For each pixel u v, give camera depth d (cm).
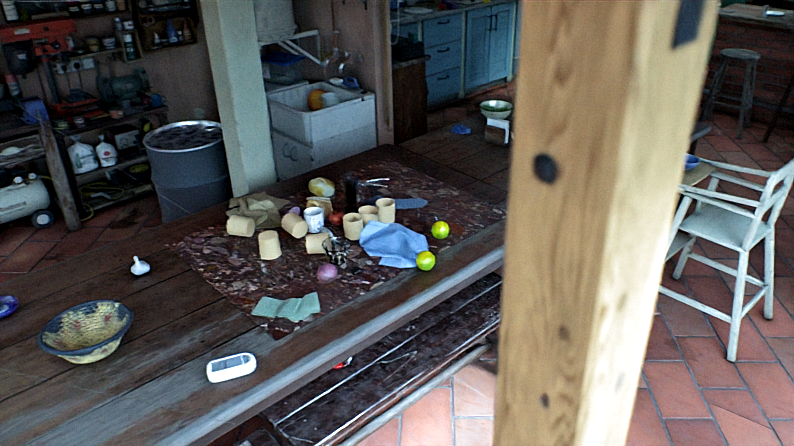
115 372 186.9
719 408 280.5
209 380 184.0
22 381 183.5
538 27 64.7
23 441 164.6
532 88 68.0
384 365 238.9
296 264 236.8
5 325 205.9
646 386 292.2
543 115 68.1
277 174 473.3
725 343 318.4
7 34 373.2
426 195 285.9
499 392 91.1
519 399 88.3
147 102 446.3
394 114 468.7
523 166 72.7
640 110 61.0
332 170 309.7
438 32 589.8
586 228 69.3
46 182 440.7
